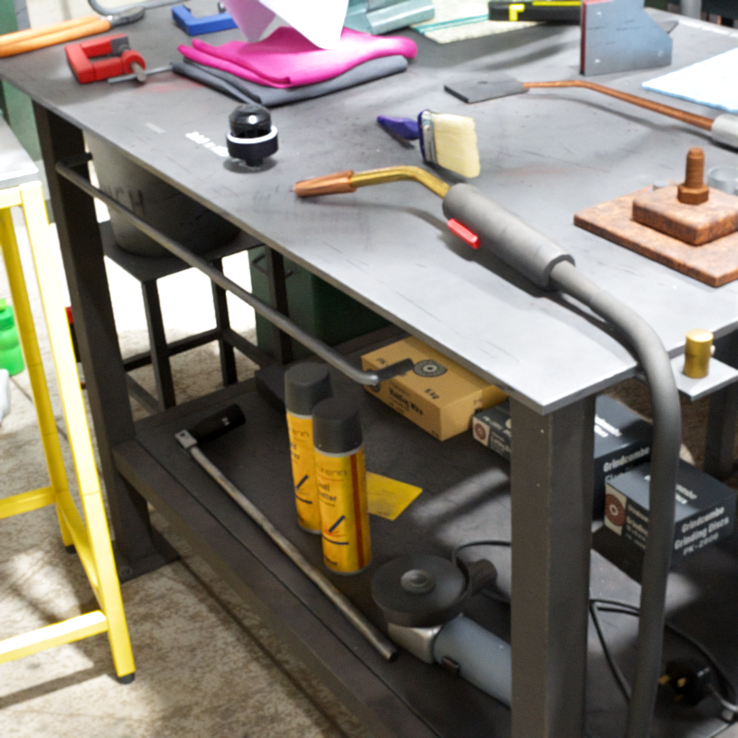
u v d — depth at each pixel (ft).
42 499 7.012
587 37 4.957
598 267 3.595
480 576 5.425
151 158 4.535
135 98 5.124
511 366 3.156
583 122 4.596
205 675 6.358
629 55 5.035
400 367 3.817
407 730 4.903
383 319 8.166
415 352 6.977
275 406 6.896
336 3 5.377
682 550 5.634
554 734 3.919
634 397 8.333
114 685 6.334
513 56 5.313
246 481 6.381
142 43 5.796
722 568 5.607
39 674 6.432
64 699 6.271
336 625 5.434
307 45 5.404
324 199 4.127
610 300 3.258
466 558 5.766
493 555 5.774
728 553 5.692
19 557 7.258
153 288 7.120
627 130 4.502
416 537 5.918
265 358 8.108
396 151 4.456
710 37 5.382
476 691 5.057
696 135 4.423
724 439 7.322
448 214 3.732
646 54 5.051
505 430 6.400
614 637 5.274
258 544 5.941
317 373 5.672
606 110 4.690
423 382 6.701
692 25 5.546
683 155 4.273
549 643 3.722
